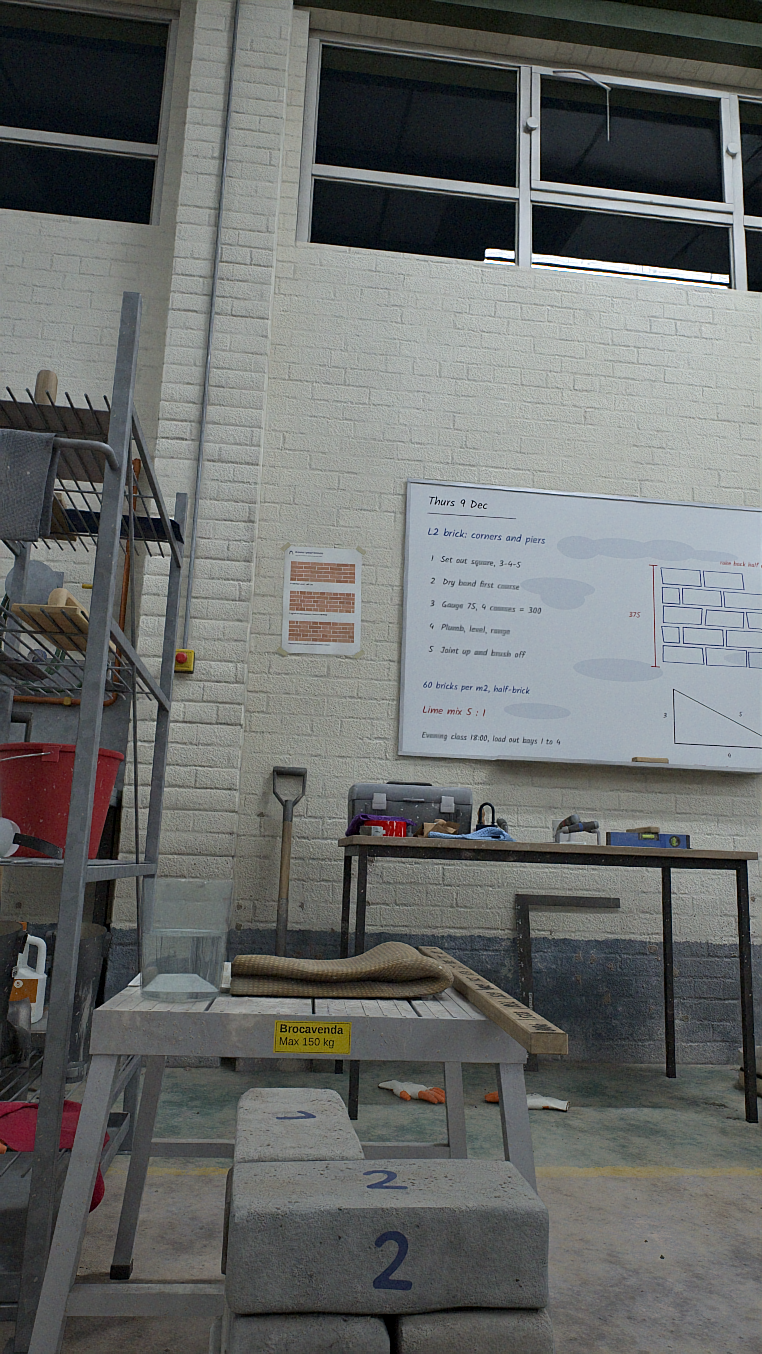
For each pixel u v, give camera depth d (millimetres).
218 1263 1531
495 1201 614
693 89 4217
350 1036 1060
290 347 3633
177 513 2379
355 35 4071
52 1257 978
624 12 4131
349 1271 587
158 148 3850
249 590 3247
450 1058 1065
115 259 3617
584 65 4189
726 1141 2345
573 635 3523
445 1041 1068
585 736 3451
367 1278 587
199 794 3090
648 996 3304
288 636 3402
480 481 3617
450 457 3622
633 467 3708
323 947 3204
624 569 3602
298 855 3255
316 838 3274
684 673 3547
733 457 3770
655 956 3335
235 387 3391
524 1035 905
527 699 3452
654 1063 3260
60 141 3802
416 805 2939
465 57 4118
